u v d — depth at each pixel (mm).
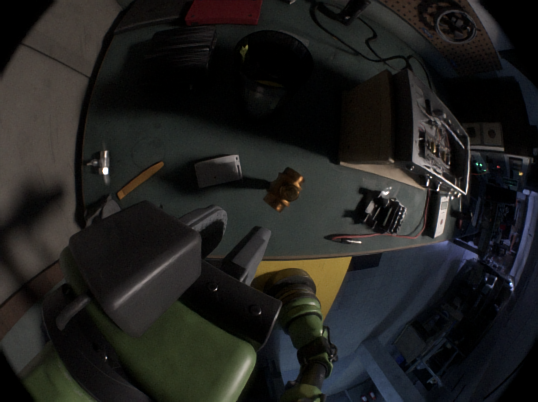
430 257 1807
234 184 289
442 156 207
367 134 220
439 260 1934
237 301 53
